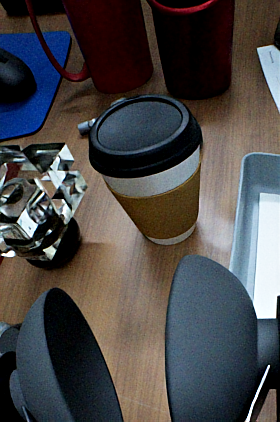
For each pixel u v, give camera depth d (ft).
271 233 0.728
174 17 0.654
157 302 0.744
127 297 0.755
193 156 0.482
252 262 0.730
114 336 0.739
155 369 0.713
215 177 0.801
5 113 0.995
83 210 0.829
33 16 0.773
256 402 0.169
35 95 0.996
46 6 1.094
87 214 0.823
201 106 0.881
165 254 0.767
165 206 0.570
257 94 0.872
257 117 0.844
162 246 0.772
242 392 0.165
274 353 0.176
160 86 0.932
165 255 0.766
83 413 0.245
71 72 1.020
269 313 0.690
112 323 0.746
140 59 0.861
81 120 0.936
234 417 0.169
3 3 1.107
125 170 0.451
